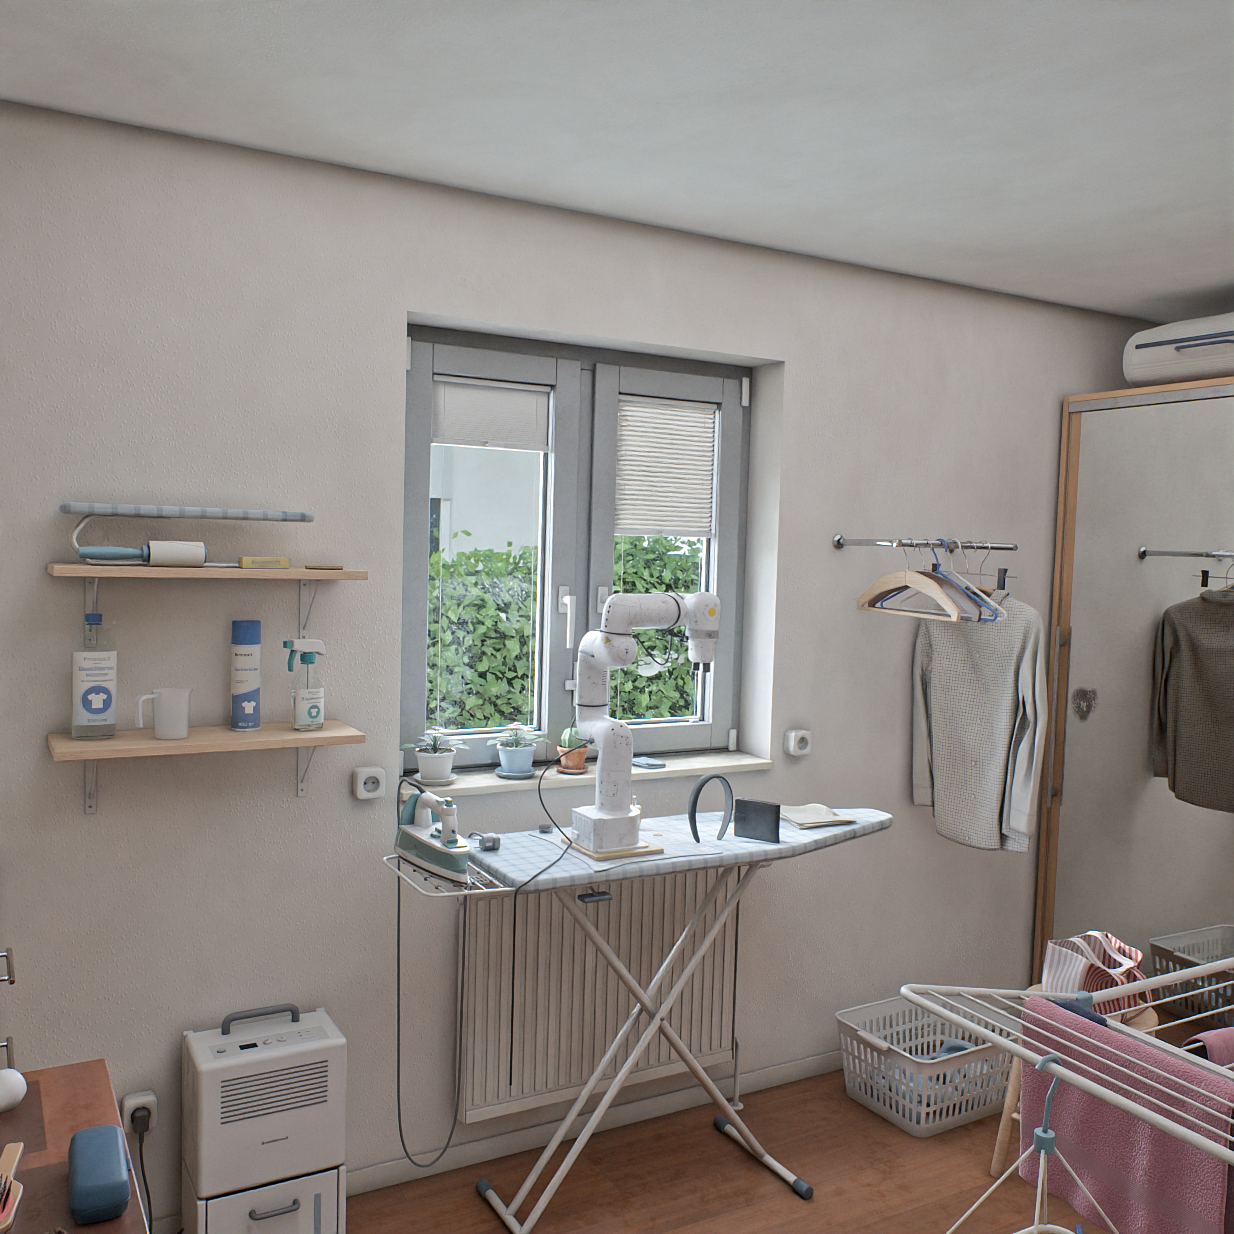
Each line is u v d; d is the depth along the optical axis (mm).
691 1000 3085
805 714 3316
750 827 2726
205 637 2478
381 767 2694
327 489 2586
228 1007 2557
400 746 2852
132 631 2404
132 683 2411
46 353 2289
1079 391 3795
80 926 2394
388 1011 2746
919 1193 2807
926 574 3160
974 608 3017
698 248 3026
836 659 3359
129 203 2344
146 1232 1334
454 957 2821
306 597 2575
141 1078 2476
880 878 3506
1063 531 3746
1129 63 1907
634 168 2511
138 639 2411
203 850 2507
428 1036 2802
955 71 1959
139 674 2417
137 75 2081
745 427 3322
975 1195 2805
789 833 2793
